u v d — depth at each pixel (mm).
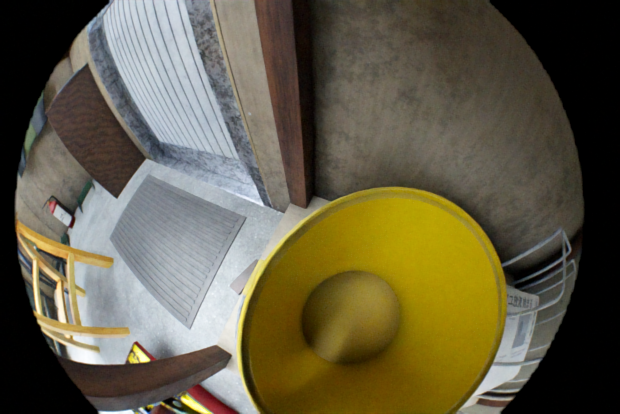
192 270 538
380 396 127
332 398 132
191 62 276
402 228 191
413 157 229
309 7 99
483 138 135
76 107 247
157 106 470
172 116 493
